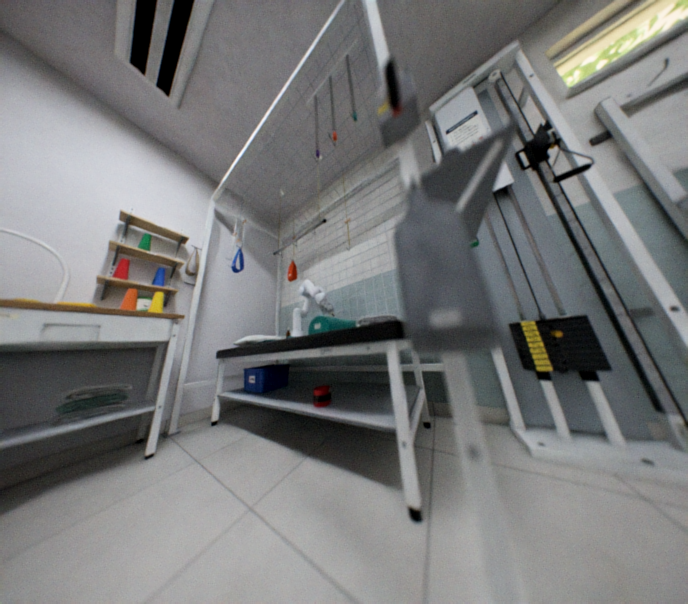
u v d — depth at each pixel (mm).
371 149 1820
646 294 665
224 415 1506
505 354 877
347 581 363
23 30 1015
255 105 1415
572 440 668
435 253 294
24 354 896
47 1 943
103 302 1142
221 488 660
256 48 1153
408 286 306
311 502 560
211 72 1231
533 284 863
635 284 752
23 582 420
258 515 533
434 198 477
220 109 1418
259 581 378
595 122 911
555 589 323
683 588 309
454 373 307
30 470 853
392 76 321
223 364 1427
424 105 1518
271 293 2368
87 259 1119
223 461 833
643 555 357
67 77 1188
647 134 805
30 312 718
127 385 991
